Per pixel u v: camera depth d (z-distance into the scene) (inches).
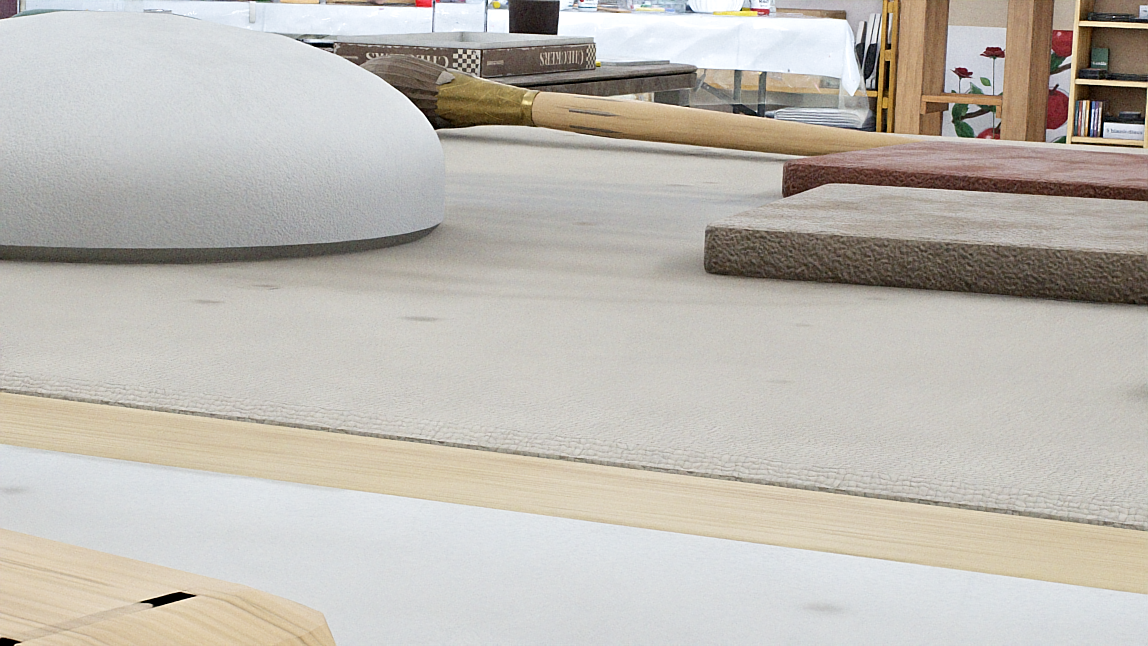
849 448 10.91
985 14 357.56
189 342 13.22
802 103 373.81
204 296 14.95
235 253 16.52
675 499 9.92
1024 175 21.32
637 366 12.91
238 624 5.59
